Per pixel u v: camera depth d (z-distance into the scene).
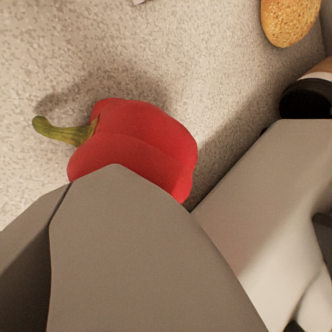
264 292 0.152
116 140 0.108
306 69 0.290
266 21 0.220
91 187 0.060
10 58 0.132
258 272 0.146
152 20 0.172
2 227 0.146
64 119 0.153
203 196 0.236
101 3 0.151
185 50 0.192
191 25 0.190
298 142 0.206
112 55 0.161
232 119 0.237
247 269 0.146
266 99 0.260
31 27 0.134
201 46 0.200
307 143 0.199
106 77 0.162
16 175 0.144
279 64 0.260
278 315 0.169
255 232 0.160
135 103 0.121
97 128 0.118
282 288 0.165
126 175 0.057
